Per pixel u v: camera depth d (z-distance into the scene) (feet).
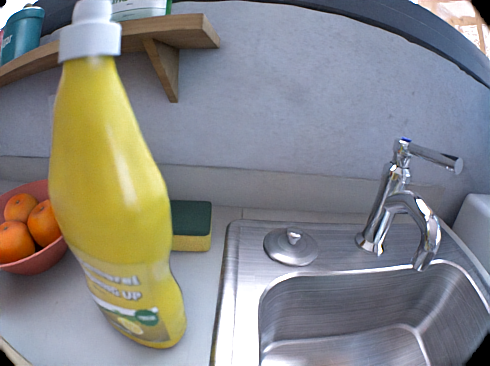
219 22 0.808
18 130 1.020
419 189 1.049
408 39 0.752
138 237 0.295
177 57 0.851
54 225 0.612
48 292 0.505
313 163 1.060
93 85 0.242
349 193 1.076
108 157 0.261
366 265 0.751
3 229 0.483
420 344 0.701
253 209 1.115
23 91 0.909
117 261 0.298
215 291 0.652
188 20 0.488
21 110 0.962
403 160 0.672
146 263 0.320
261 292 0.650
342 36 0.800
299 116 0.970
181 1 0.762
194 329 0.520
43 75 0.880
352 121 0.962
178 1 0.762
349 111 0.944
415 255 0.535
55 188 0.279
